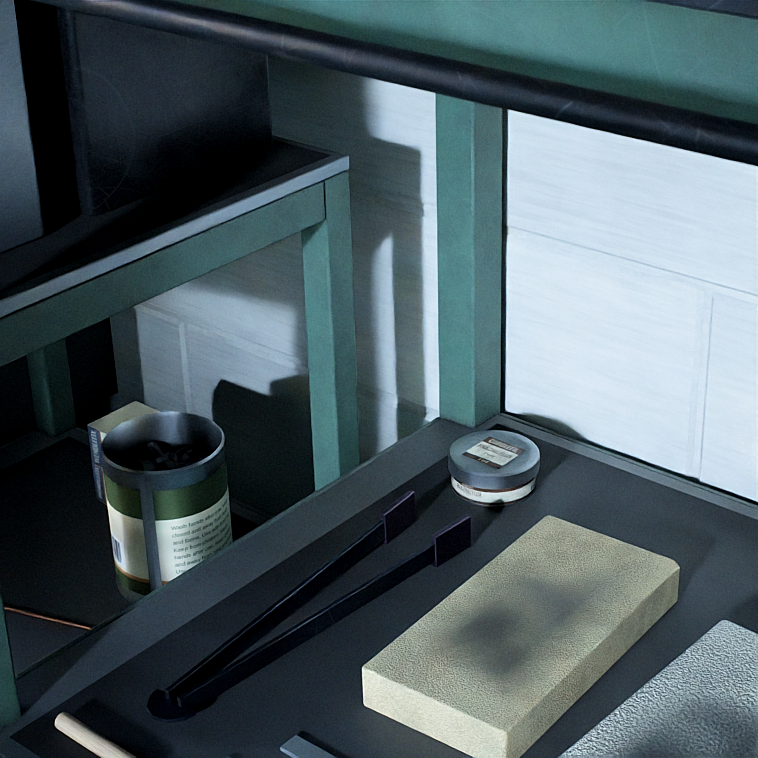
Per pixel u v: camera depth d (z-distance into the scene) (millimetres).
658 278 1286
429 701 1038
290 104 1481
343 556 1207
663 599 1153
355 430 1380
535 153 1317
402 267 1465
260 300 1611
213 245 1182
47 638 1351
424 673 1060
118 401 1840
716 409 1293
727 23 504
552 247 1346
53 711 1085
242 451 1723
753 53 502
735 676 997
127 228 1149
